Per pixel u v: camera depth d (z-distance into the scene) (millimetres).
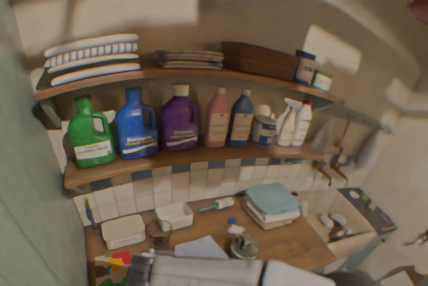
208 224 1092
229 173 1088
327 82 538
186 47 500
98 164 692
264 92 712
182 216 1117
